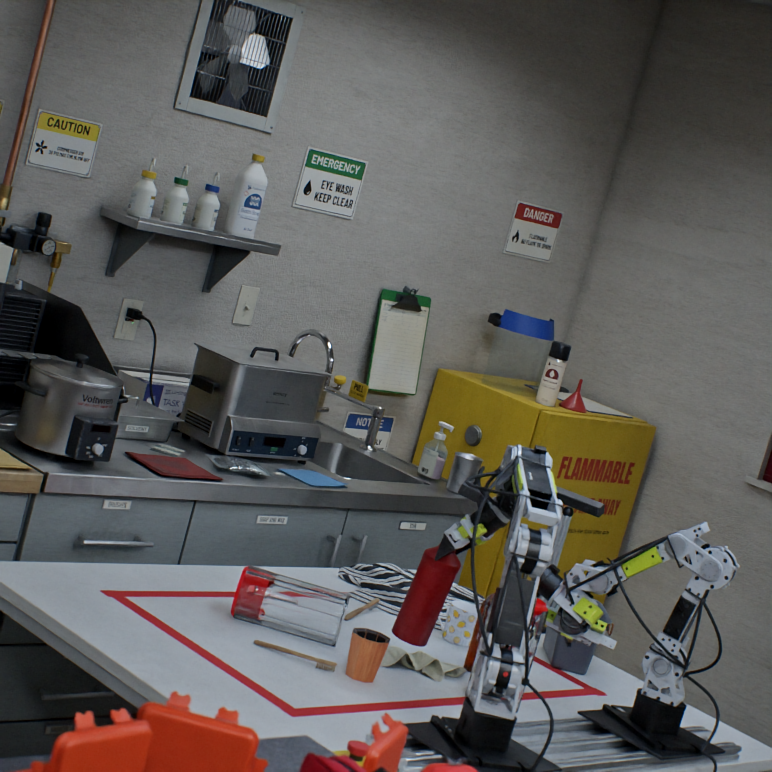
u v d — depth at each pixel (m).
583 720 3.643
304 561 4.524
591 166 5.999
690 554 3.595
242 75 4.851
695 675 5.690
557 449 5.491
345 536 4.603
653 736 3.606
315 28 4.988
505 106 5.620
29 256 4.554
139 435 4.436
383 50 5.190
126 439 4.418
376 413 5.166
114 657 3.320
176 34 4.667
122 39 4.556
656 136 5.979
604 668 4.195
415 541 4.802
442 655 3.929
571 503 4.310
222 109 4.835
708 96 5.847
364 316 5.459
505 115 5.632
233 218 4.852
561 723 3.576
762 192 5.672
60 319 4.378
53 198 4.553
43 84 4.434
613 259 6.059
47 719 4.100
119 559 4.094
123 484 3.996
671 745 3.579
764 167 5.675
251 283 5.102
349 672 3.592
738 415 5.663
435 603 3.546
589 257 6.131
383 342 5.499
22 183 4.476
